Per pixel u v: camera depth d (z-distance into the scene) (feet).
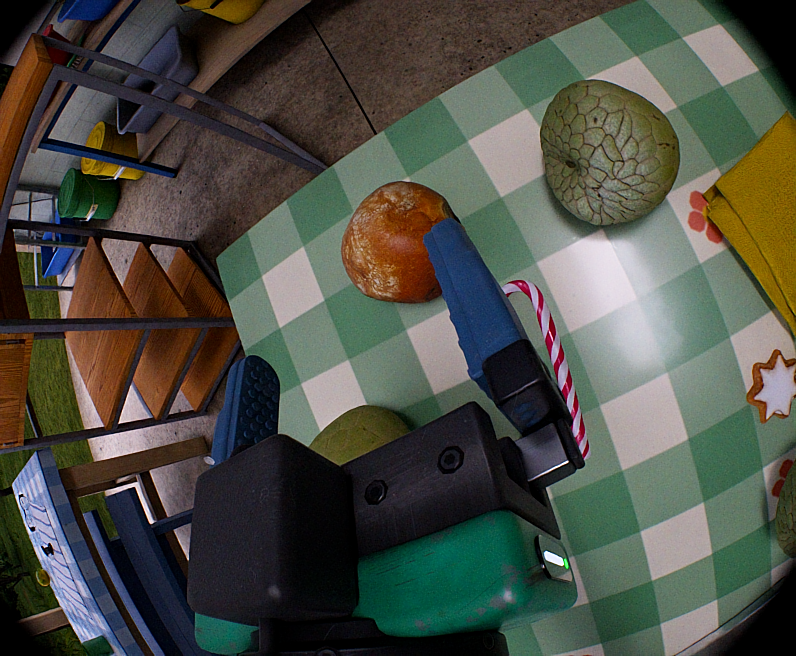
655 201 0.742
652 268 0.909
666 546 0.869
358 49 4.063
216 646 0.216
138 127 4.508
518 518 0.183
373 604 0.181
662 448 0.897
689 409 0.865
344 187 1.291
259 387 0.471
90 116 5.030
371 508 0.223
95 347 3.759
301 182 4.393
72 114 4.732
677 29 0.783
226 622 0.222
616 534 0.942
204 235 5.102
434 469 0.215
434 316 1.173
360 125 4.064
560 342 1.003
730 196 0.735
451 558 0.175
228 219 4.896
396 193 1.026
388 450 0.241
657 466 0.901
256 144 2.956
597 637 0.935
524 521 0.189
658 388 0.907
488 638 0.177
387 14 3.892
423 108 1.167
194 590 0.177
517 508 0.195
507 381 0.244
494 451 0.208
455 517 0.191
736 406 0.799
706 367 0.844
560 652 0.984
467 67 3.537
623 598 0.913
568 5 3.008
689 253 0.859
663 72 0.835
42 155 5.023
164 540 4.212
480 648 0.170
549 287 1.033
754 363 0.775
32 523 3.577
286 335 1.399
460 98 1.115
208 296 4.763
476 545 0.172
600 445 0.975
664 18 0.796
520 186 1.055
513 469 0.241
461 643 0.167
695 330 0.859
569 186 0.832
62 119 4.675
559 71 0.978
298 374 1.380
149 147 4.667
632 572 0.909
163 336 4.241
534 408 0.249
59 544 2.973
